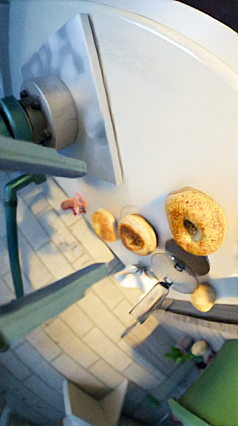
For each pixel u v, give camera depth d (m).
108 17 0.112
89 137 0.258
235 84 0.091
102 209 0.394
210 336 0.304
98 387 0.428
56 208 0.630
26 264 0.530
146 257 0.389
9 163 0.085
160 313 0.489
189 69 0.110
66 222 0.623
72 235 0.612
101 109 0.202
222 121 0.120
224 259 0.207
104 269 0.131
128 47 0.131
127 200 0.314
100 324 0.527
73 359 0.454
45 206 0.620
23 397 0.334
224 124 0.120
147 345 0.503
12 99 0.195
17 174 0.629
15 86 0.388
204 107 0.125
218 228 0.158
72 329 0.496
